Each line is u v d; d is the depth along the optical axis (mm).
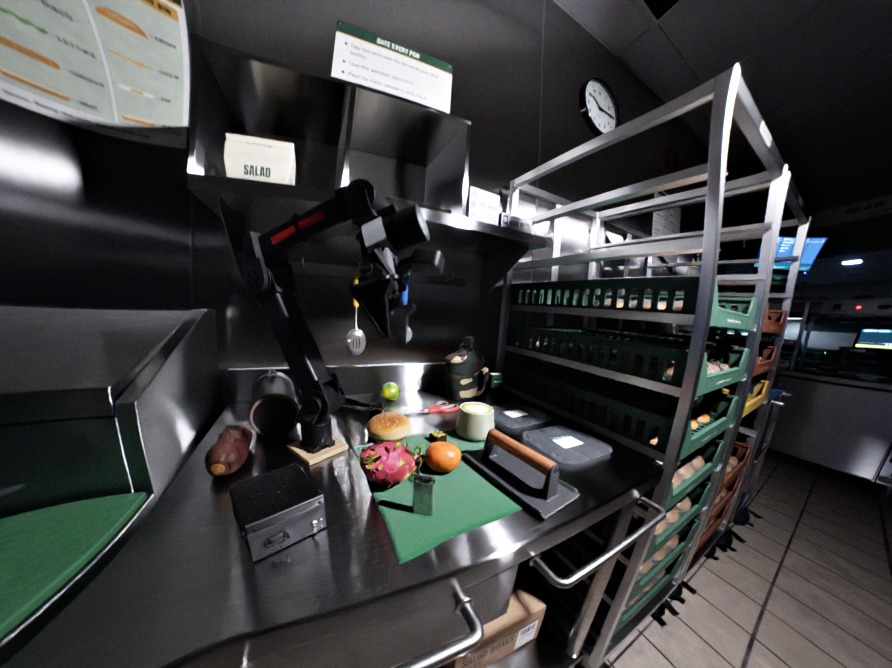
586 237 1292
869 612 968
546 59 1028
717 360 803
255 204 540
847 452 1628
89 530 269
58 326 434
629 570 589
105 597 211
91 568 245
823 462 1707
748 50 1116
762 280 687
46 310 484
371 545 322
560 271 1248
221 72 452
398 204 609
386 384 843
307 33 661
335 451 525
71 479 310
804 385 1791
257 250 468
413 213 405
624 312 659
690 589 905
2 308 461
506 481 465
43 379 304
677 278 545
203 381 603
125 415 330
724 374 619
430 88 846
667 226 1629
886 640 900
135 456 341
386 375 925
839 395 1650
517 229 818
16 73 475
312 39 670
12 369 312
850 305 1622
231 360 746
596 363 742
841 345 5642
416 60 806
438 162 804
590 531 729
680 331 1934
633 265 1509
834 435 1668
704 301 478
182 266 651
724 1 965
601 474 500
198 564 253
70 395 298
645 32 1072
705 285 475
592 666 647
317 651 239
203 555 265
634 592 640
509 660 620
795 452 1825
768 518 1380
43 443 293
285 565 275
